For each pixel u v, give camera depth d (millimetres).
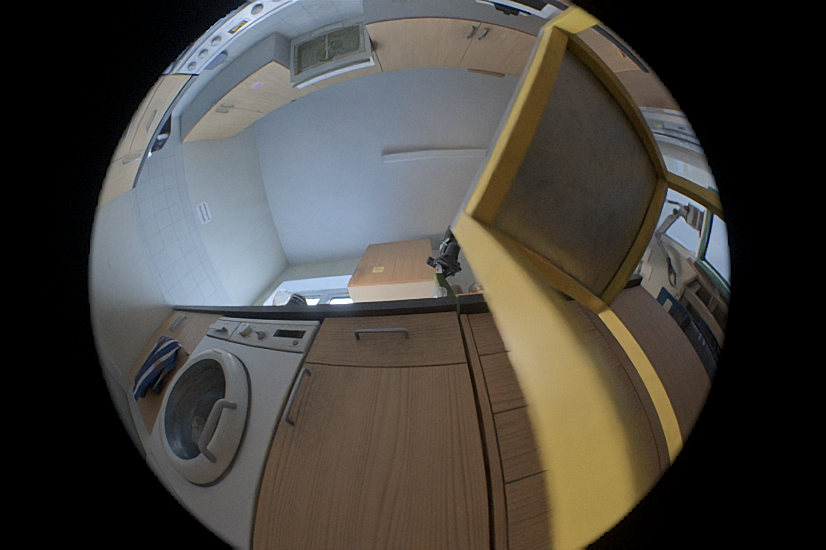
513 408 277
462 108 1385
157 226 493
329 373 376
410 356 405
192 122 413
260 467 158
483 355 403
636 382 184
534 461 174
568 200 191
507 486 151
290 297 674
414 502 149
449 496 152
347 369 385
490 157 176
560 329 57
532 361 64
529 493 125
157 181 377
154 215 440
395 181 1858
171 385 194
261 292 1839
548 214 206
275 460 186
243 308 589
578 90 95
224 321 535
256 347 432
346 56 547
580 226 208
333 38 439
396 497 158
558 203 195
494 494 145
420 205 1995
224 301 1277
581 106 109
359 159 1724
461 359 381
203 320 563
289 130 1466
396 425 273
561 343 54
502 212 211
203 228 1010
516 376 334
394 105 1400
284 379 348
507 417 264
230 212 1333
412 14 285
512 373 342
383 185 1882
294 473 173
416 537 90
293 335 467
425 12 270
